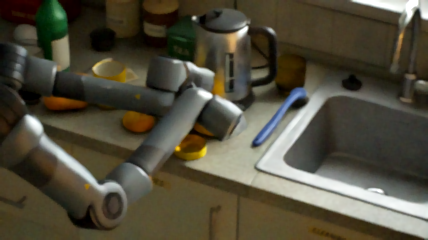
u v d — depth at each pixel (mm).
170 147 2073
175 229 2580
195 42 2569
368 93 2669
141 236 2653
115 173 2009
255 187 2356
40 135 1818
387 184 2635
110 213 1940
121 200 1959
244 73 2566
